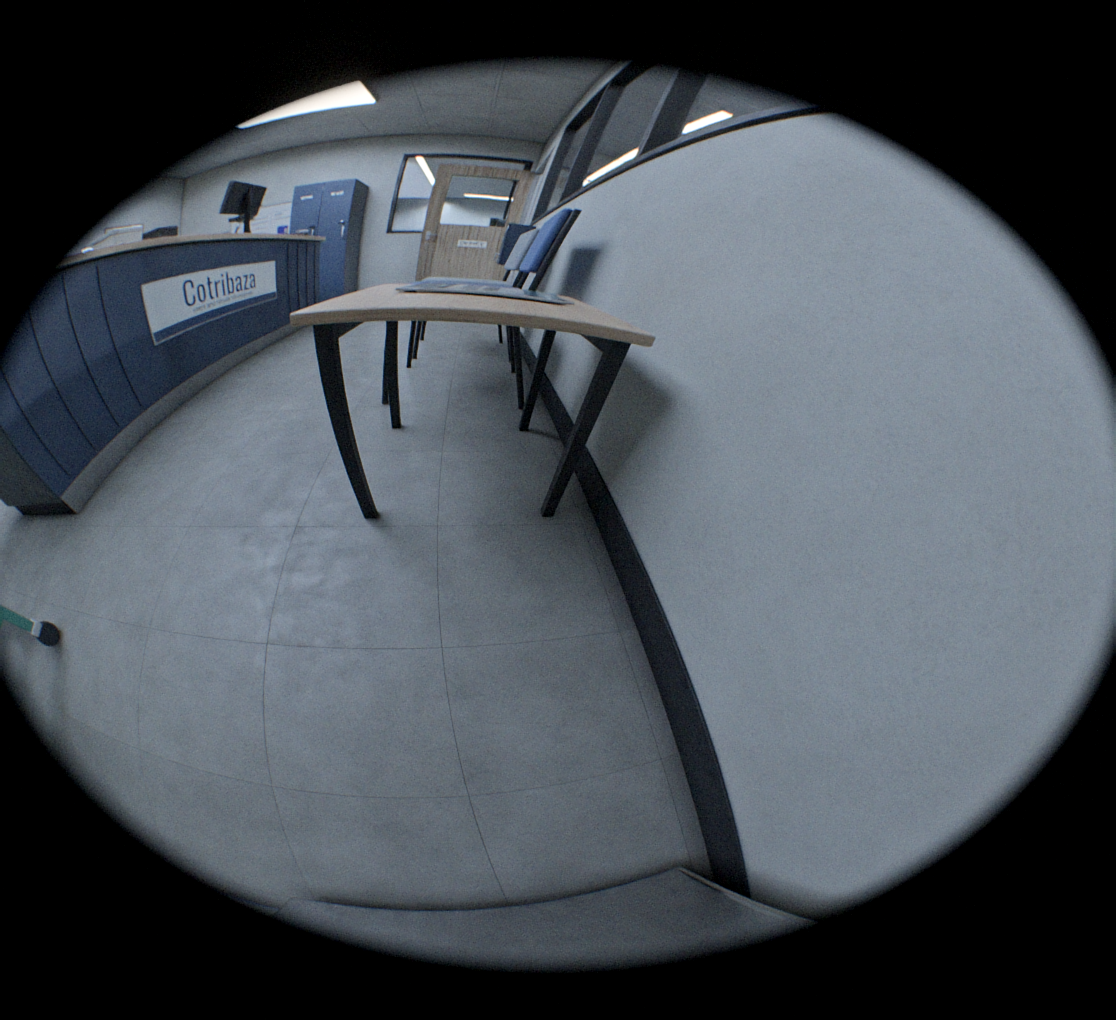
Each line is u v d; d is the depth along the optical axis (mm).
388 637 464
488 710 412
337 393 366
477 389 1151
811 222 142
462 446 866
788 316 239
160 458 580
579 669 492
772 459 307
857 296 156
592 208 611
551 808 295
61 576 224
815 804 145
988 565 100
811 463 260
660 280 431
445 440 872
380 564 560
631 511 609
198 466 604
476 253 2384
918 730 105
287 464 686
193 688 274
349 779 268
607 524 693
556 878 180
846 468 224
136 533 411
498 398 1120
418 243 2215
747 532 346
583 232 705
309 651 406
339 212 1365
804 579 268
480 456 848
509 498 754
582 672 489
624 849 235
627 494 622
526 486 796
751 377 315
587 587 619
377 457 769
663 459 506
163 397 665
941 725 88
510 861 204
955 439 123
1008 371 63
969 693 81
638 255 470
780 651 280
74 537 302
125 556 364
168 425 686
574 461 583
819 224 136
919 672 131
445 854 198
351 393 991
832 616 230
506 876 176
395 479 726
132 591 328
